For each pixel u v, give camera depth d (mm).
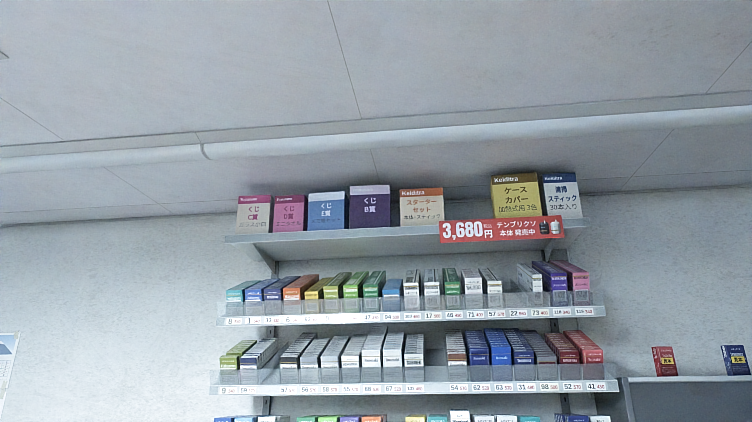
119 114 1352
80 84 1220
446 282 1523
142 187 1828
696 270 1776
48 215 2100
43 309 2040
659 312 1743
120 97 1275
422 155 1605
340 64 1157
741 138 1519
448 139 1416
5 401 1924
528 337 1611
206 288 1984
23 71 1169
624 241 1844
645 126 1357
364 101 1304
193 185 1816
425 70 1182
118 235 2117
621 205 1893
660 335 1716
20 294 2077
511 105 1330
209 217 2093
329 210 1709
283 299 1607
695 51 1126
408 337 1631
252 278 1974
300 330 1878
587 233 1871
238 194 1902
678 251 1807
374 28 1044
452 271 1720
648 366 1687
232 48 1099
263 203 1764
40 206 2000
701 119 1330
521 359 1426
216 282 1987
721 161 1671
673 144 1551
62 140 1486
